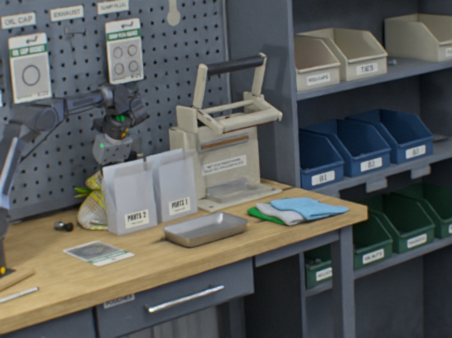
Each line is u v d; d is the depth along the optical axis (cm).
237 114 330.3
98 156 298.2
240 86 346.2
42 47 298.6
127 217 294.2
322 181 342.9
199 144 314.6
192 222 293.7
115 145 296.8
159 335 349.0
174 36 330.7
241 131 324.8
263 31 332.5
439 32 387.4
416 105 403.6
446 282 410.5
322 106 374.7
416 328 421.8
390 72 354.9
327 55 343.2
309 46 349.0
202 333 359.8
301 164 362.6
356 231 378.9
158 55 328.1
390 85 393.7
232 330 357.6
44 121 268.1
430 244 377.9
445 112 395.6
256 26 334.7
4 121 299.7
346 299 312.1
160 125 332.1
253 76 340.3
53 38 305.5
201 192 318.9
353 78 345.4
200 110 308.5
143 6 322.3
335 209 300.1
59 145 311.6
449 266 407.8
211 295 281.4
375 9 383.8
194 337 358.8
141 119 298.3
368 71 348.8
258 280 357.7
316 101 372.7
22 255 281.9
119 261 273.7
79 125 314.7
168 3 327.6
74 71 311.2
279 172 339.1
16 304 248.4
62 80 309.2
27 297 252.5
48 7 303.1
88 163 318.4
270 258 292.9
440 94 395.9
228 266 283.6
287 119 331.5
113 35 312.1
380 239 370.1
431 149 372.6
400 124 381.9
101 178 307.9
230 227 286.0
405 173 405.1
